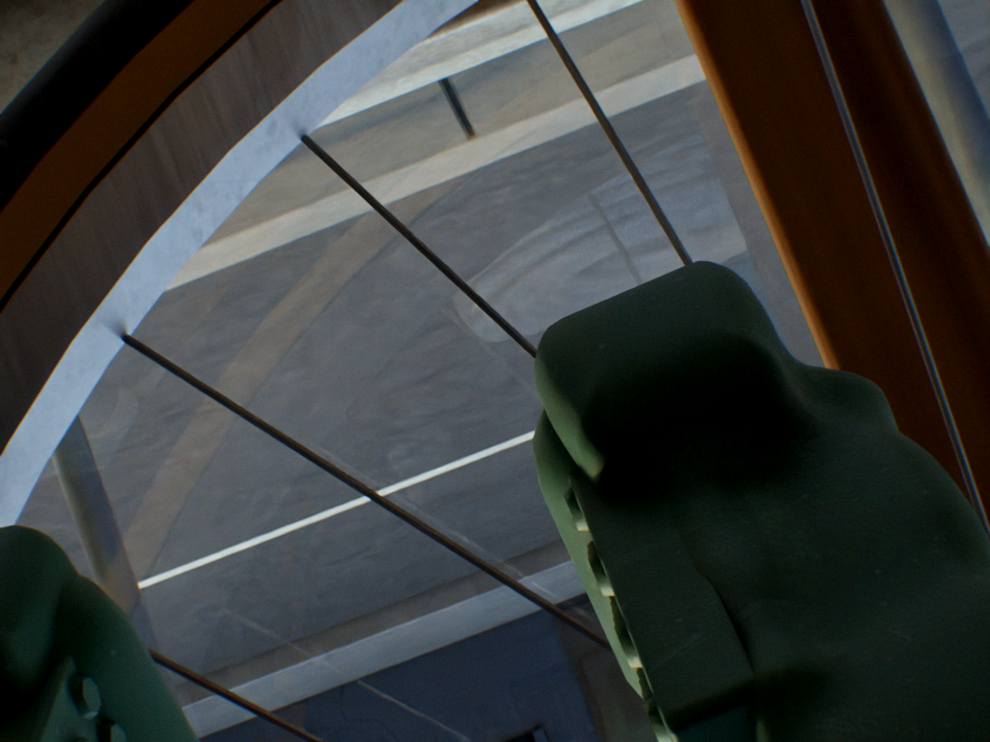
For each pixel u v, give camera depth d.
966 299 0.514
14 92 0.587
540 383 0.150
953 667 0.118
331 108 0.482
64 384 0.474
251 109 0.474
